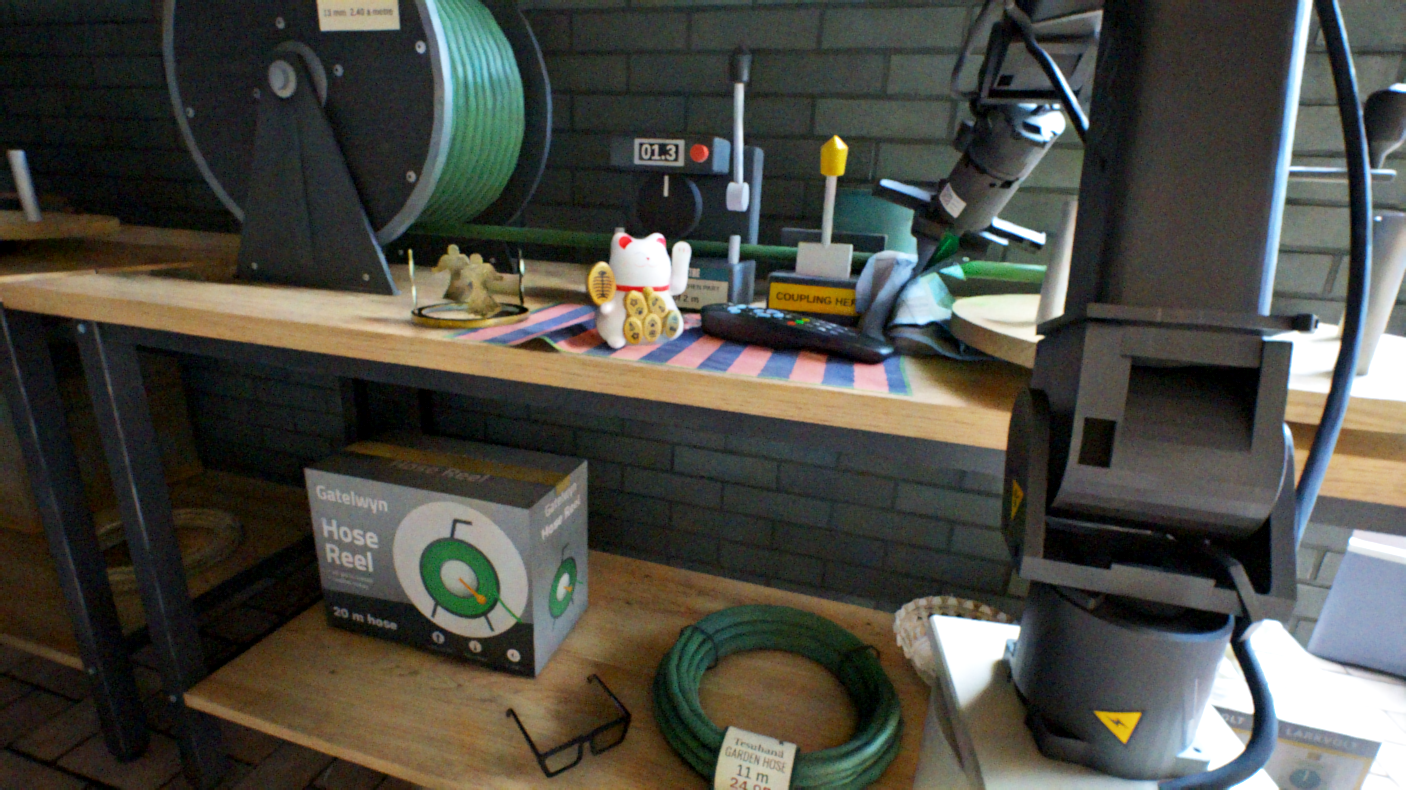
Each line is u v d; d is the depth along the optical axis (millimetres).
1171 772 221
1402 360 472
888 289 694
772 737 923
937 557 1210
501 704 956
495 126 880
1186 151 213
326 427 1561
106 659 996
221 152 837
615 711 954
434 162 752
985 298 684
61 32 1458
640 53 1111
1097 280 225
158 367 1511
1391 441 448
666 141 744
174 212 1510
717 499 1309
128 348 817
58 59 1482
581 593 1150
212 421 1670
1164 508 214
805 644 1082
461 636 1024
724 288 769
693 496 1323
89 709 1155
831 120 1054
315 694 956
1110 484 214
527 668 1007
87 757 1062
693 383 533
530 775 843
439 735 896
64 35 1458
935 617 302
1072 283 252
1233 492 205
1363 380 402
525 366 575
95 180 1553
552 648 1057
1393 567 1359
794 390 510
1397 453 425
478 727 913
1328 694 675
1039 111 517
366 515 1003
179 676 938
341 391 1406
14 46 1509
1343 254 913
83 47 1452
